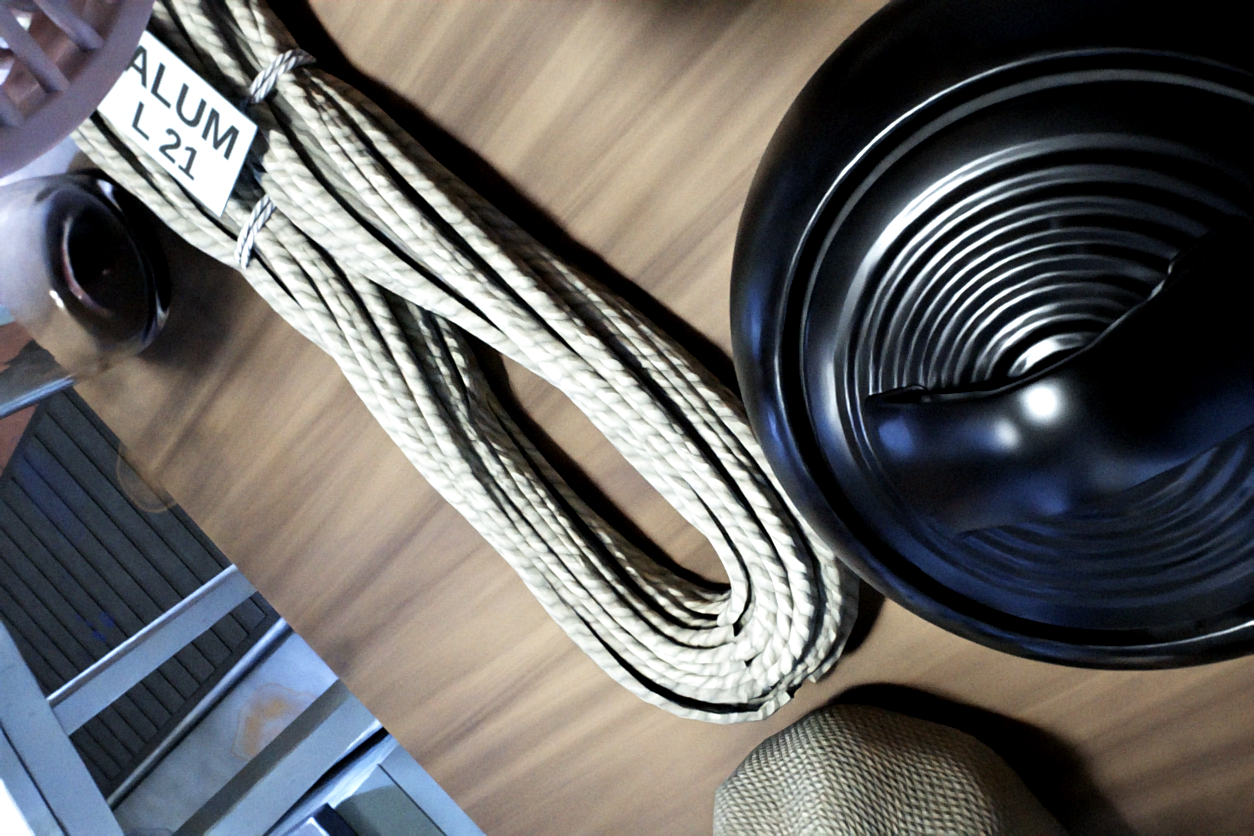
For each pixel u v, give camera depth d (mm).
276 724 1581
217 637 1847
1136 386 127
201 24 259
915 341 149
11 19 126
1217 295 127
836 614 254
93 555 1904
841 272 153
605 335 253
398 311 278
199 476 362
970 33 139
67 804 619
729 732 310
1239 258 127
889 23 151
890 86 145
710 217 249
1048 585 157
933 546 164
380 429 319
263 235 277
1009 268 139
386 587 345
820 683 290
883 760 251
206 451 355
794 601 251
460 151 270
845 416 161
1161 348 127
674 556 293
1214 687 244
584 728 334
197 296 328
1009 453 136
